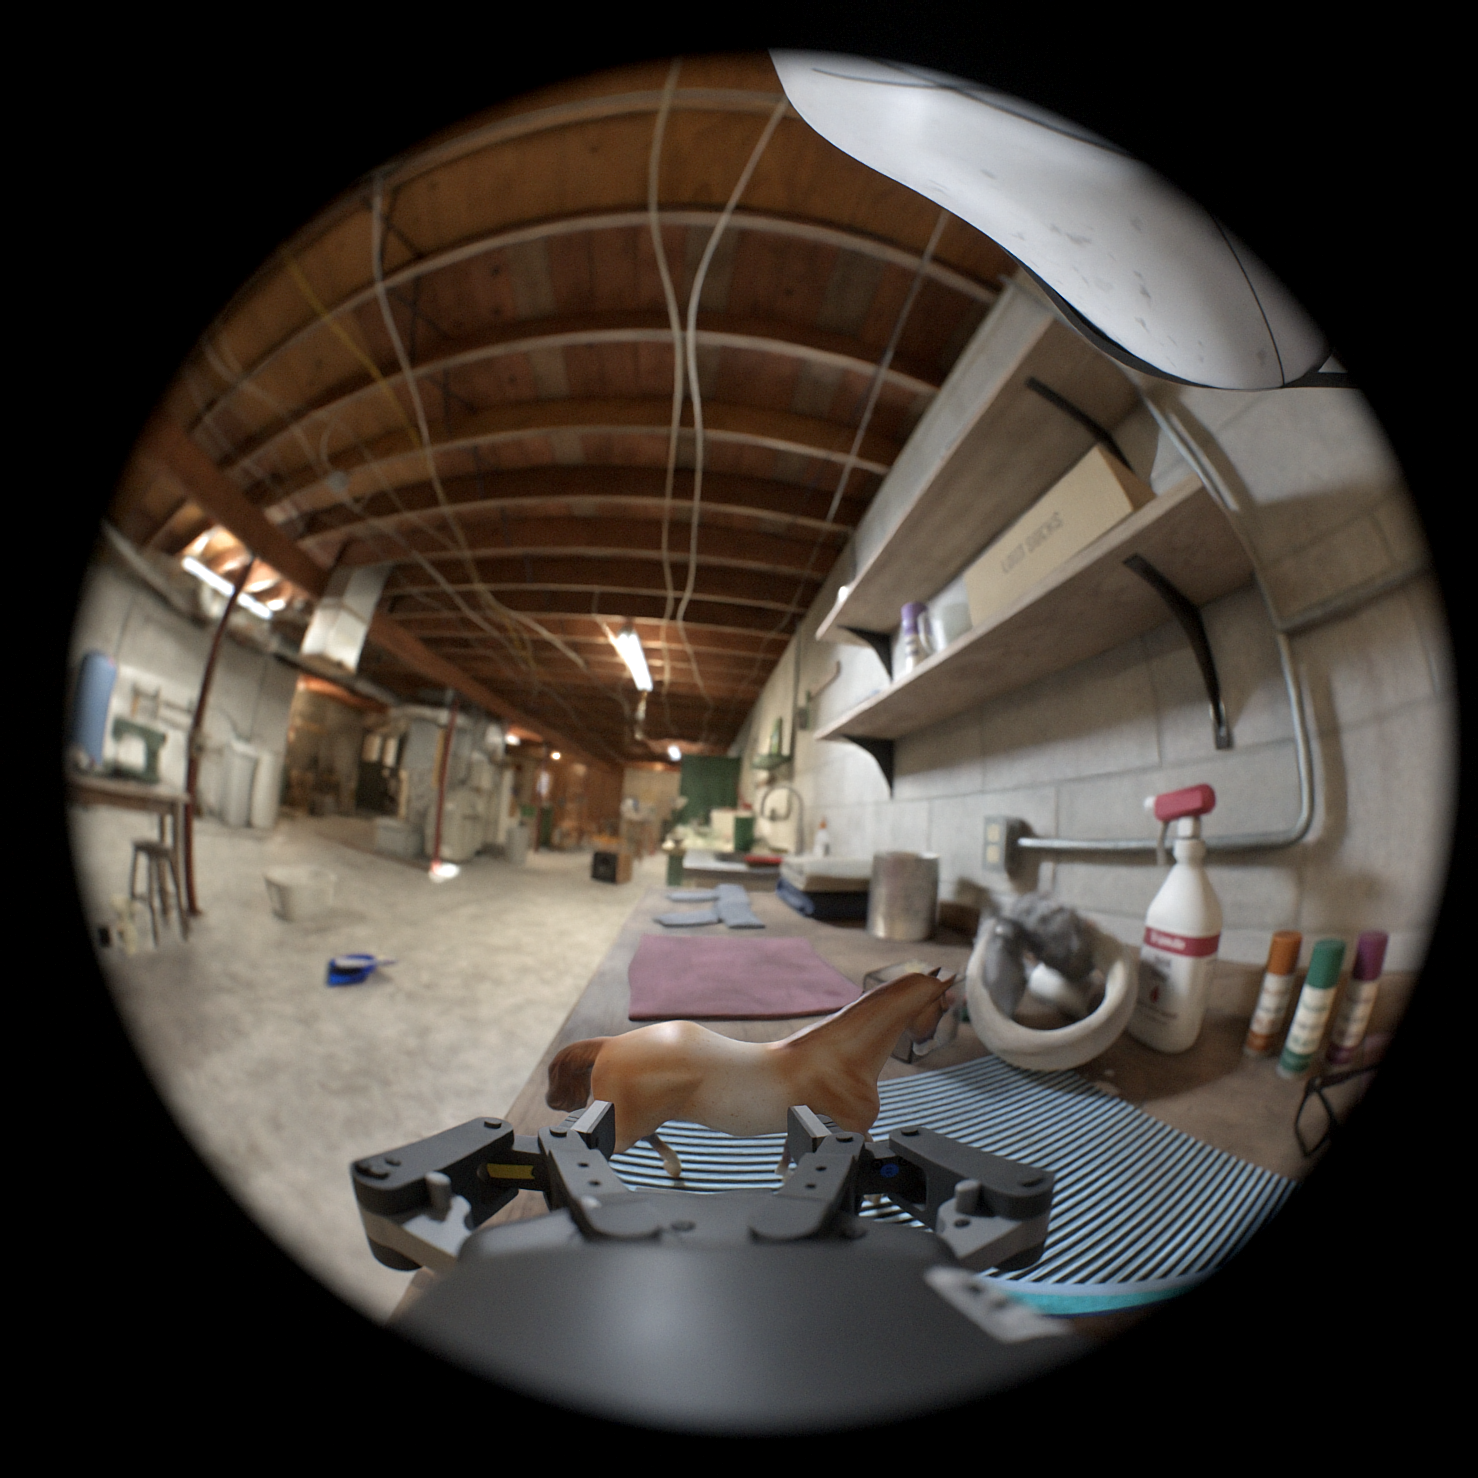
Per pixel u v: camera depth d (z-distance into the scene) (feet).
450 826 13.324
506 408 3.309
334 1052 1.634
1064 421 1.168
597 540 5.977
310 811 12.298
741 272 1.966
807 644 7.590
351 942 4.117
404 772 21.095
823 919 2.771
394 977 3.853
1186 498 0.488
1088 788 1.522
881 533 4.303
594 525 6.022
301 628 7.262
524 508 5.556
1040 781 1.872
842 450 3.925
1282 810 0.495
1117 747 1.361
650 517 6.162
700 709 16.637
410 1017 3.116
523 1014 4.397
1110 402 0.914
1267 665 0.572
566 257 1.448
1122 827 1.280
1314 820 0.347
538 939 7.747
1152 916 0.764
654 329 2.258
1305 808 0.372
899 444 4.177
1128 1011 0.587
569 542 5.883
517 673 12.934
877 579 3.036
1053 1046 0.633
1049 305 1.003
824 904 2.760
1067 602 1.151
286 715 9.712
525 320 2.117
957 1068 0.792
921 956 1.872
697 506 5.017
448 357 1.876
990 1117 0.544
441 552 5.409
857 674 4.898
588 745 28.222
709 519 6.247
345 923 4.638
